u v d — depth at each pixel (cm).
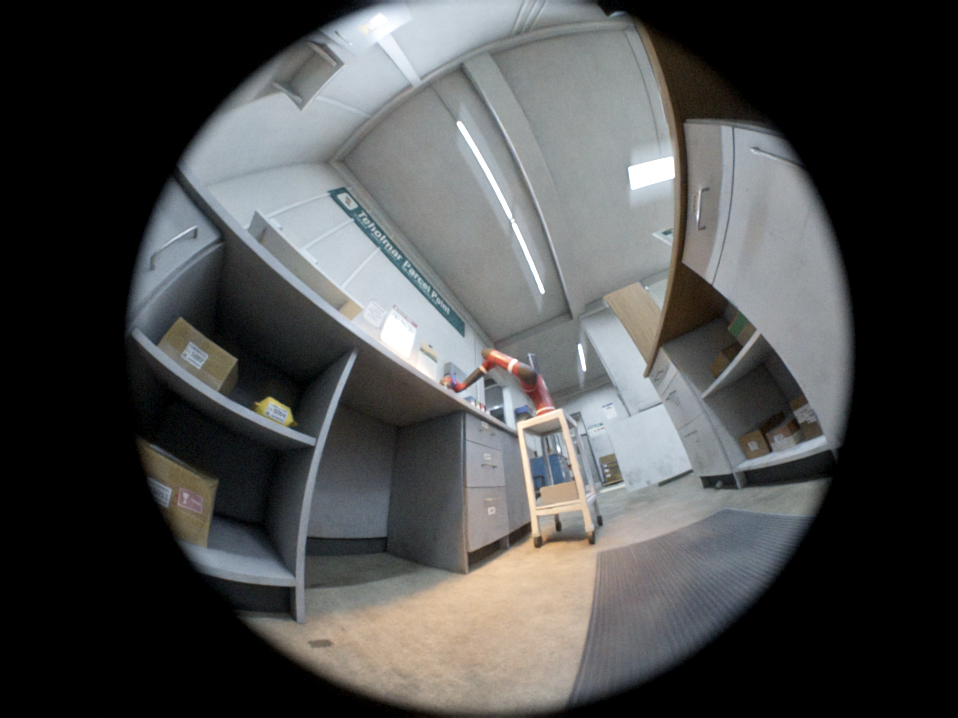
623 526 70.2
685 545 27.6
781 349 20.4
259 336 44.2
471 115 117.0
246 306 34.8
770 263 18.0
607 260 252.3
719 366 58.7
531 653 11.0
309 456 32.6
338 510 58.5
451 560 53.8
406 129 119.3
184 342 14.0
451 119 118.3
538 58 67.5
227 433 32.7
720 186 21.9
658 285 262.4
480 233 218.0
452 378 157.7
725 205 23.8
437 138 131.8
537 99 104.0
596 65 63.5
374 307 131.1
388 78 54.7
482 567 55.1
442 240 220.1
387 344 131.8
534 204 191.3
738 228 23.4
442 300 238.0
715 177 21.6
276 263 31.1
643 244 228.7
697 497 59.5
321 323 45.3
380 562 51.8
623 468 161.6
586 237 225.7
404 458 95.1
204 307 23.8
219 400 17.6
